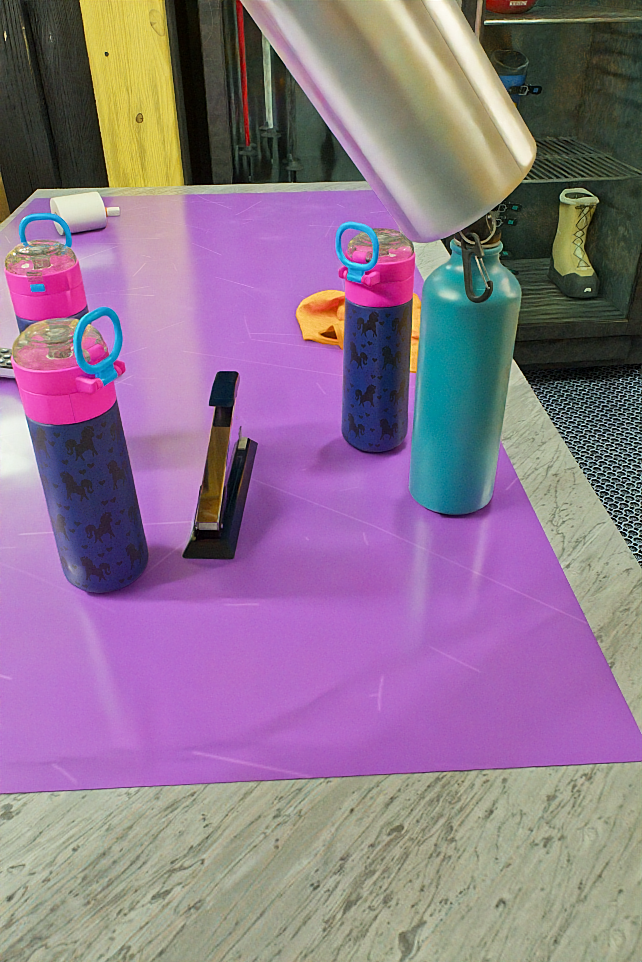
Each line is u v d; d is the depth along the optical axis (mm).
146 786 434
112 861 399
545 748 451
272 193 1565
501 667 504
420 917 373
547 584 570
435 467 613
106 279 1143
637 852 399
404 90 278
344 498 666
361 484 683
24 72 1633
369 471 701
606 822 413
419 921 372
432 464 614
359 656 513
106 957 360
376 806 423
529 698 482
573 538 617
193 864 397
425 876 390
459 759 446
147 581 579
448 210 304
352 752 451
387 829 411
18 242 1304
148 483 689
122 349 932
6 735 464
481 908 376
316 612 549
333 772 440
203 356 912
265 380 857
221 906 379
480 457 604
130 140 1739
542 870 392
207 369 883
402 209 315
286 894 383
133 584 576
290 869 394
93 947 364
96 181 1818
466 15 1773
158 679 499
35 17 1622
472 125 287
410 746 454
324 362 895
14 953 362
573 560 595
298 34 274
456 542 613
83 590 571
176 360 904
